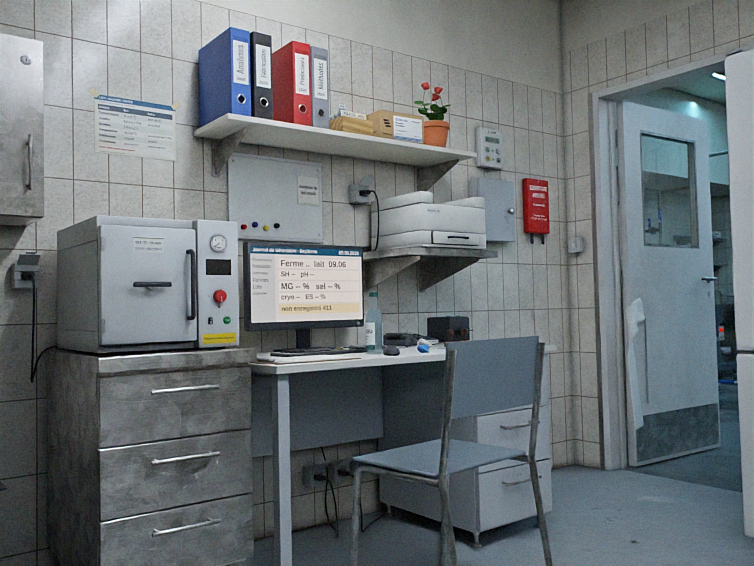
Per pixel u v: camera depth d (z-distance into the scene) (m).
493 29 3.831
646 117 4.150
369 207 3.273
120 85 2.608
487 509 2.696
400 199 3.054
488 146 3.704
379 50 3.349
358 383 3.071
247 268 2.685
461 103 3.661
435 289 3.497
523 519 2.846
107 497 1.939
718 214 10.001
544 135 4.050
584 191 4.043
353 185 3.173
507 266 3.817
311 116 2.758
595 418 3.978
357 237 3.225
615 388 3.953
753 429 2.630
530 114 3.984
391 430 3.096
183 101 2.751
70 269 2.251
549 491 2.915
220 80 2.622
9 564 2.324
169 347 2.140
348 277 2.959
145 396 2.013
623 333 4.128
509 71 3.894
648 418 4.033
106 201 2.559
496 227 3.678
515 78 3.921
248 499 2.191
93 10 2.562
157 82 2.692
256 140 2.858
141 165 2.641
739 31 3.357
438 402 2.855
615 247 3.986
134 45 2.646
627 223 4.003
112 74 2.592
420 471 1.987
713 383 4.435
